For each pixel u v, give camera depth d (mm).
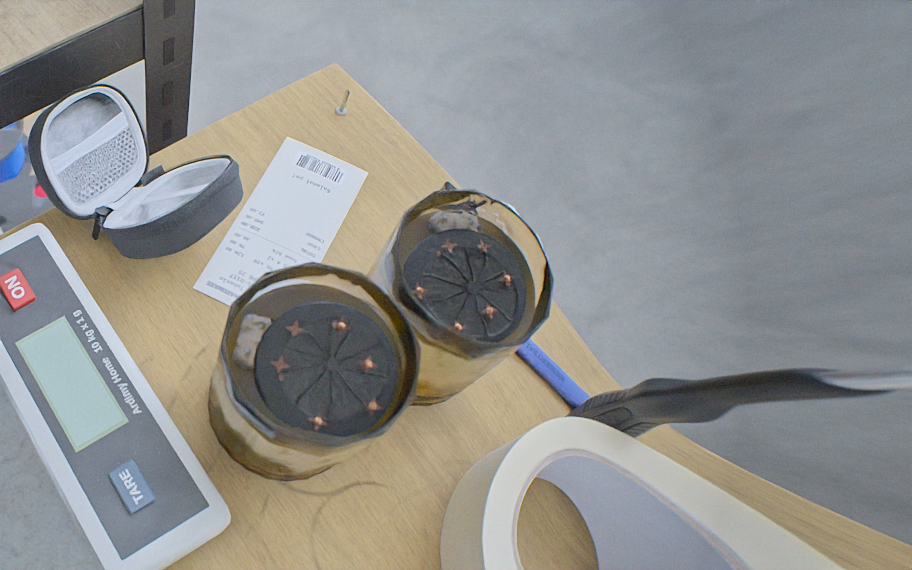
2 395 301
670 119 1404
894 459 1080
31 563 268
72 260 381
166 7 364
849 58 1414
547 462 260
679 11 1538
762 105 1391
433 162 391
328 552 301
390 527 303
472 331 261
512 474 260
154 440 297
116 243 347
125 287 371
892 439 1092
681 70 1461
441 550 294
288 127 410
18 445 290
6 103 366
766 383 221
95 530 282
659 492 250
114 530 281
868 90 1376
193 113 1506
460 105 1465
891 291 1195
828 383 215
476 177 1373
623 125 1411
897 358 1145
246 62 1562
